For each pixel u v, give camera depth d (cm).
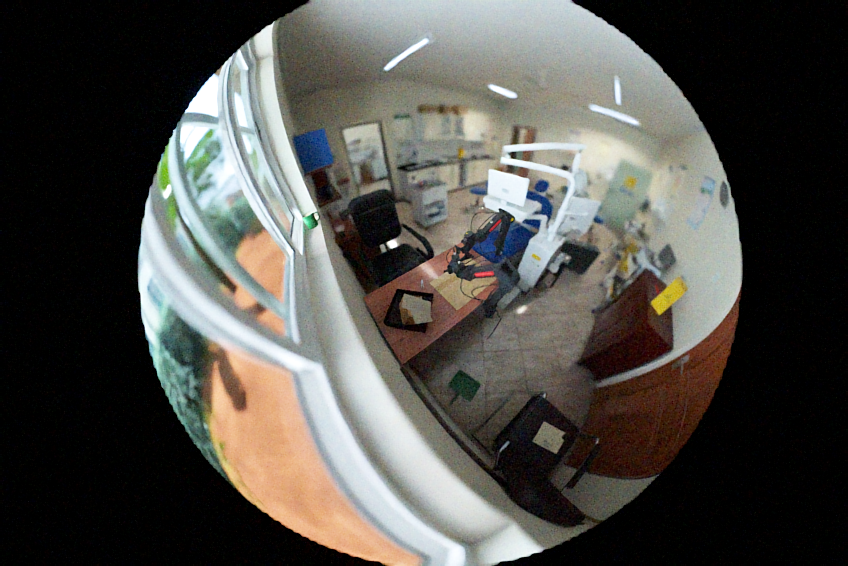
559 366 125.4
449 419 89.2
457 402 114.5
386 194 142.9
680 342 33.3
